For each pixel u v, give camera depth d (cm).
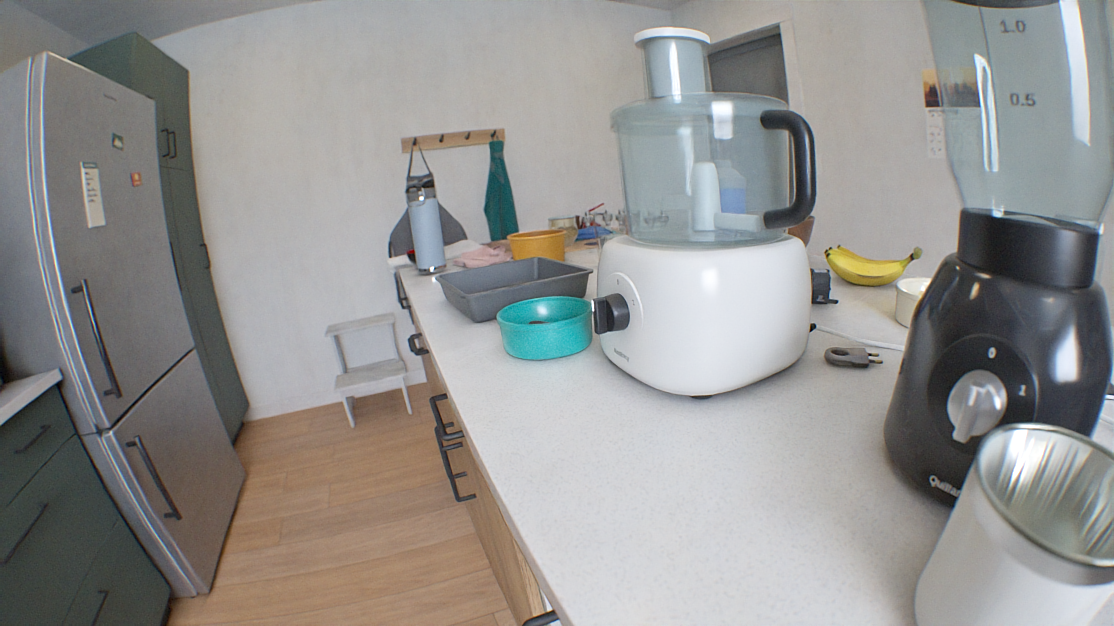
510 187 246.3
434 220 108.8
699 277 34.1
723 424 33.8
